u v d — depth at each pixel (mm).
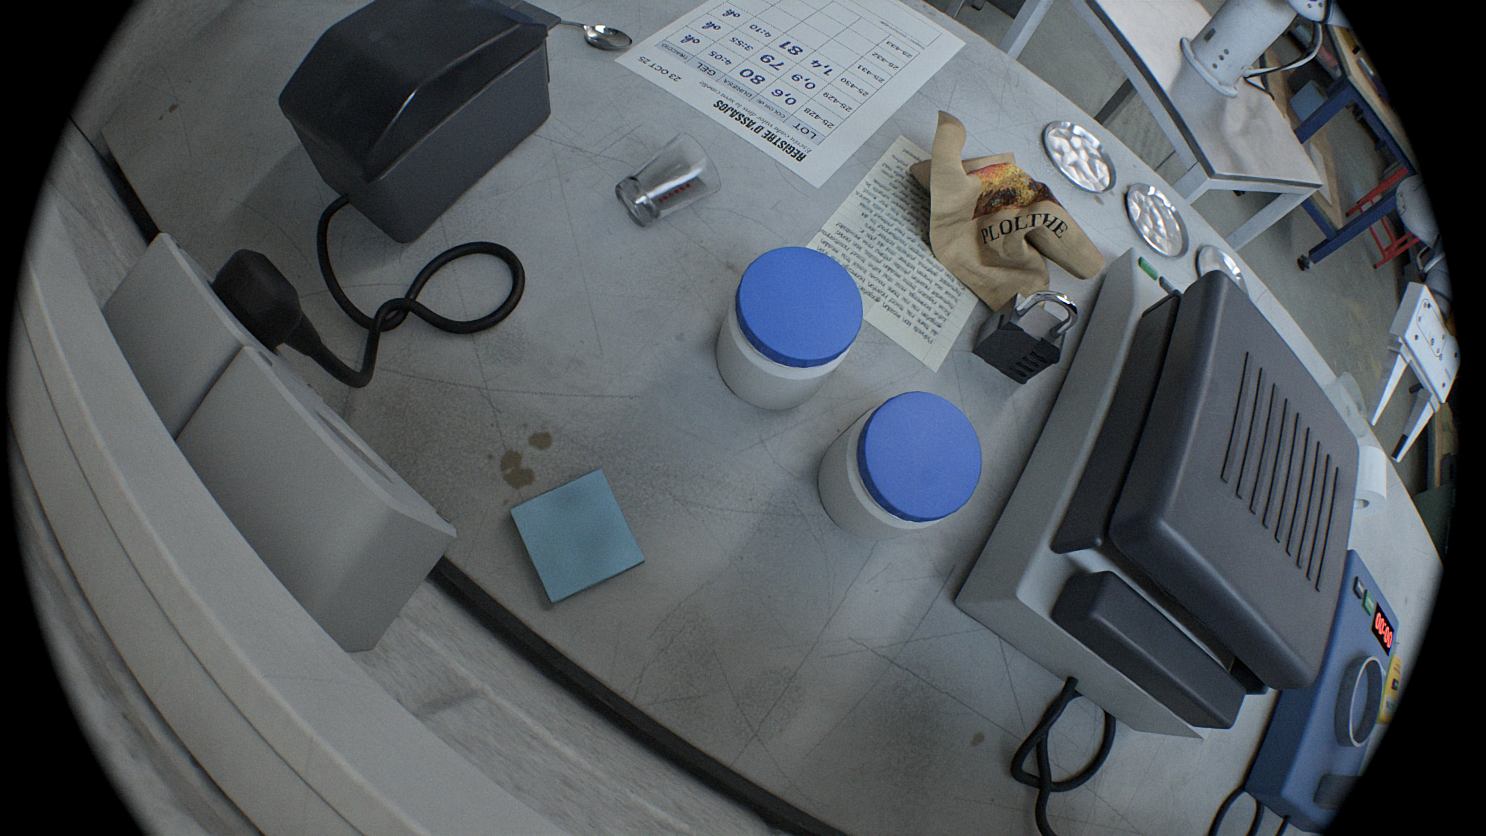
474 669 268
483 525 367
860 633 380
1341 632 367
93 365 90
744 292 343
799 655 371
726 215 454
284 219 405
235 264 169
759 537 389
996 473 425
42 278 82
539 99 422
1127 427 316
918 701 371
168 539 76
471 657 284
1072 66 1981
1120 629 274
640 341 416
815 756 353
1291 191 705
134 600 69
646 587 371
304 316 213
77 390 75
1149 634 275
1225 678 273
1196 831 357
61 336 79
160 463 95
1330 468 274
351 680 97
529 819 98
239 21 465
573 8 506
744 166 470
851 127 499
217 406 138
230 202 402
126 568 70
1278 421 275
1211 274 306
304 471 139
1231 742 385
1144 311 378
